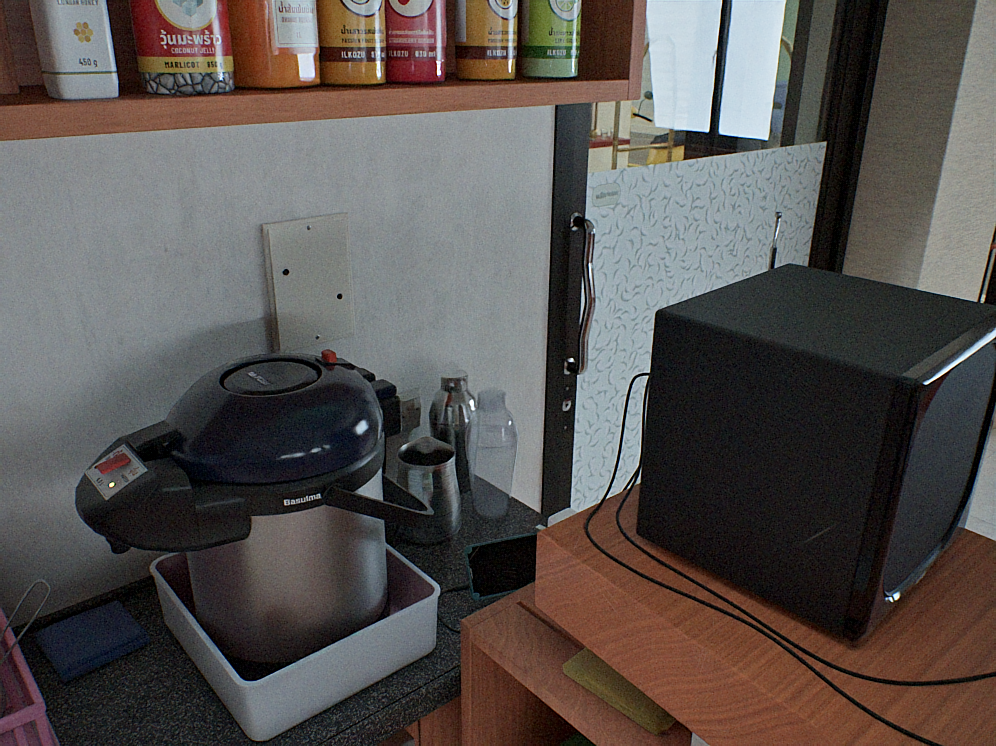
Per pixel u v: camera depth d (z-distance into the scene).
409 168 1.256
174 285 1.077
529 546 1.165
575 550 0.788
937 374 0.590
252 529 0.877
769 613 0.704
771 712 0.620
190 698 0.970
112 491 0.824
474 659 0.963
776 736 0.622
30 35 0.883
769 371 0.645
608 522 0.833
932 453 0.647
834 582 0.653
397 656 1.002
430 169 1.281
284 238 1.148
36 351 0.992
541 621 0.962
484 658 0.975
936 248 2.103
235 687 0.891
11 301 0.958
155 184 1.023
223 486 0.854
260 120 0.798
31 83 0.897
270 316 1.178
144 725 0.931
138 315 1.058
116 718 0.940
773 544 0.685
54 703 0.960
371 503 0.911
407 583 1.078
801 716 0.598
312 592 0.923
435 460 1.315
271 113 0.803
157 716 0.944
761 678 0.633
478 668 0.973
